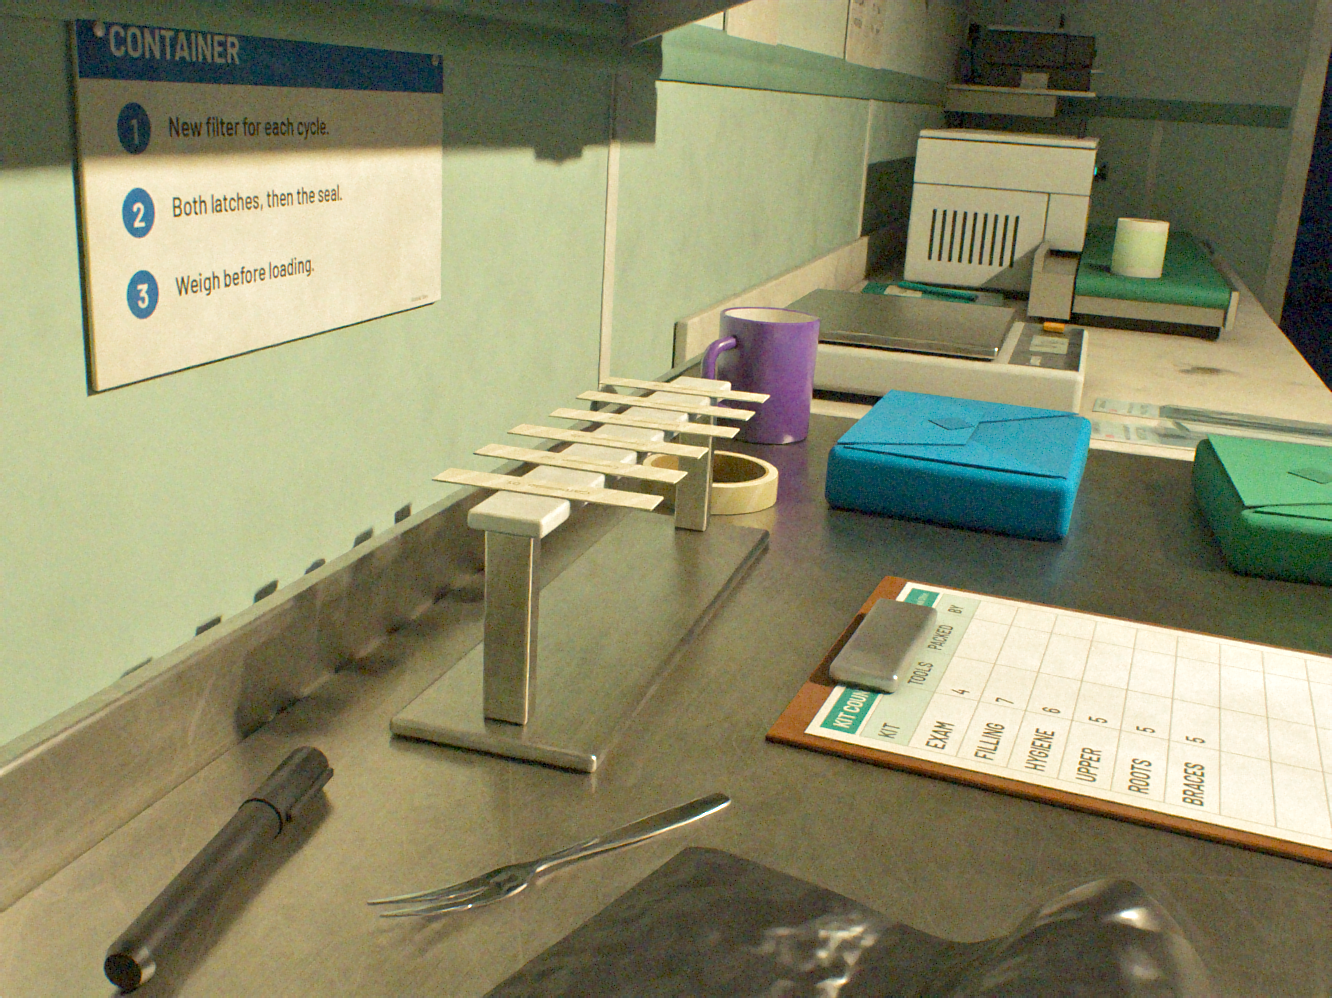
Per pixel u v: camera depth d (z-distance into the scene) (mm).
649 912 433
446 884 453
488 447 615
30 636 529
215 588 643
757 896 443
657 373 1275
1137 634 704
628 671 609
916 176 2132
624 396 736
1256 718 613
